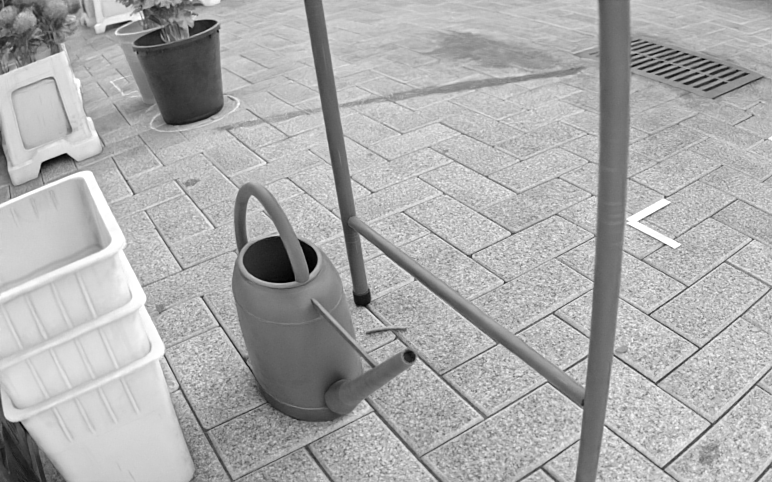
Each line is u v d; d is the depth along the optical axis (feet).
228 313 3.837
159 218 4.969
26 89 5.805
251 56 8.508
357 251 3.570
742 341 3.049
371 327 3.575
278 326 2.770
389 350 3.401
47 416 2.239
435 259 4.041
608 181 1.732
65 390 2.254
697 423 2.682
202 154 5.935
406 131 5.732
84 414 2.314
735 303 3.300
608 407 2.866
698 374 2.926
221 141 6.102
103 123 7.152
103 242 2.676
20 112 5.874
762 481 2.329
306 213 4.720
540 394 3.000
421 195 4.734
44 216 2.704
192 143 6.167
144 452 2.560
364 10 9.943
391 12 9.609
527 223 4.252
